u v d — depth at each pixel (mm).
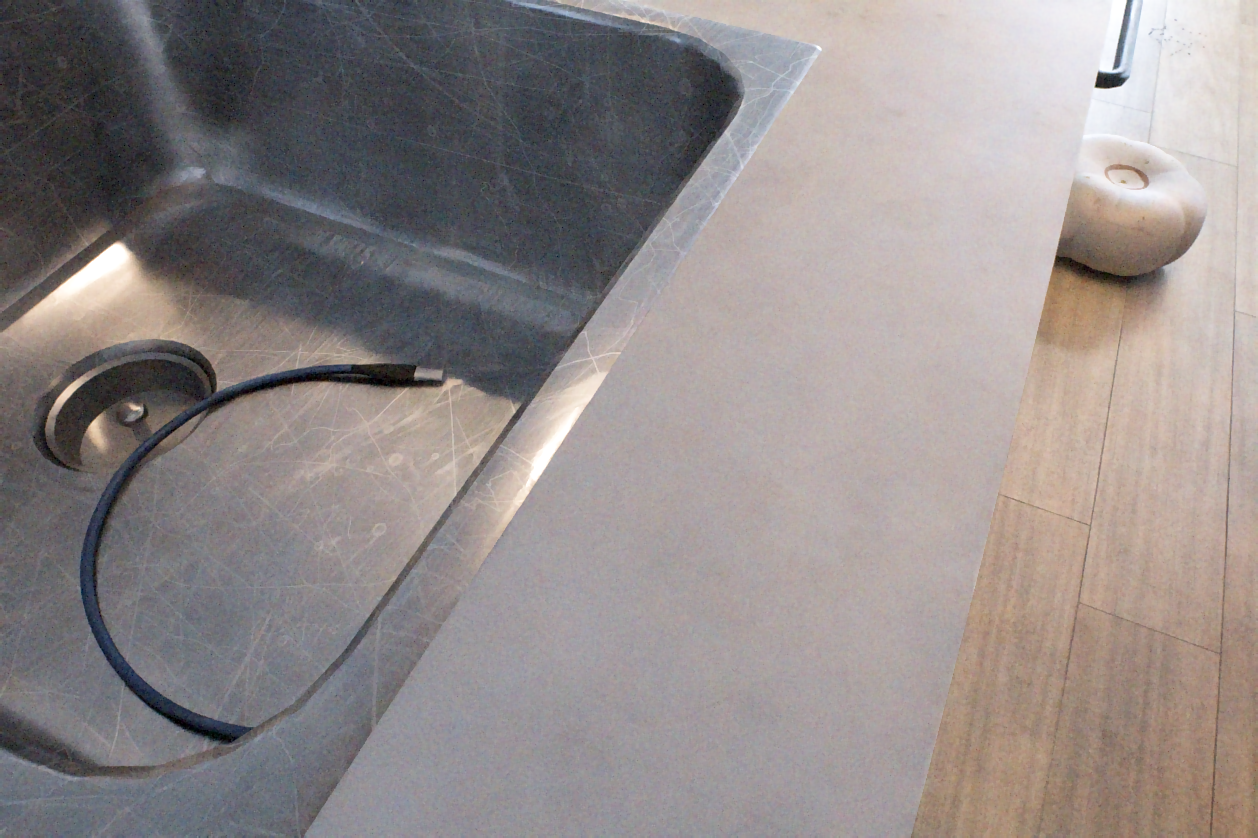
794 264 290
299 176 548
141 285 531
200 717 360
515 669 200
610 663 202
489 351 500
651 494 231
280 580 406
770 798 183
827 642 206
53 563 410
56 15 476
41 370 486
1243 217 1804
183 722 360
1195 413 1462
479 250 521
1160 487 1365
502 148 467
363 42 458
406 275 534
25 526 422
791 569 218
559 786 184
